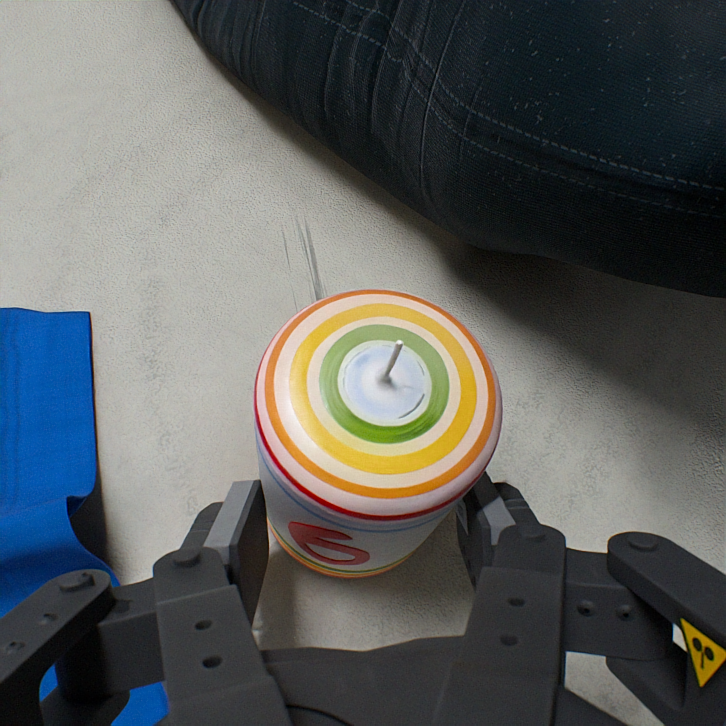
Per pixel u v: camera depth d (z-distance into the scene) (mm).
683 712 102
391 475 123
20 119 248
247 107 265
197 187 243
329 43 209
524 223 182
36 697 97
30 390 198
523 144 163
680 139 141
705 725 98
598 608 117
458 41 169
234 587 103
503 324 233
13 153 240
